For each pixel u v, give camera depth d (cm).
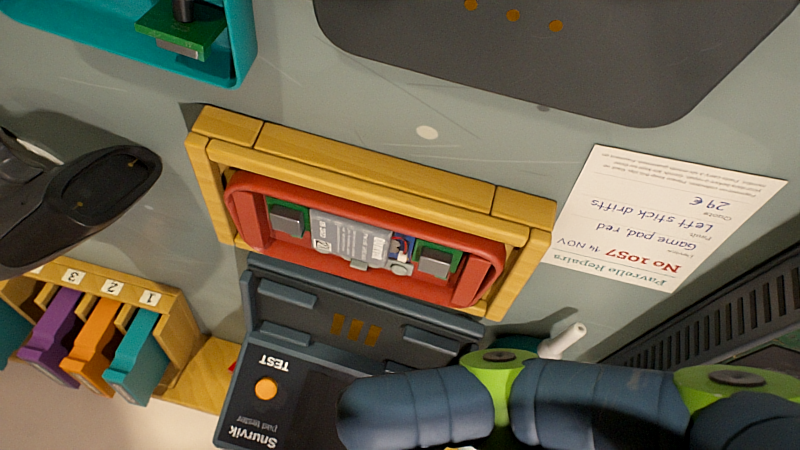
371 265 33.4
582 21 18.9
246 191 29.1
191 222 40.7
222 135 28.1
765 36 18.1
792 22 18.5
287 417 49.9
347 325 44.3
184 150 33.2
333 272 34.1
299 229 30.8
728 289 29.3
